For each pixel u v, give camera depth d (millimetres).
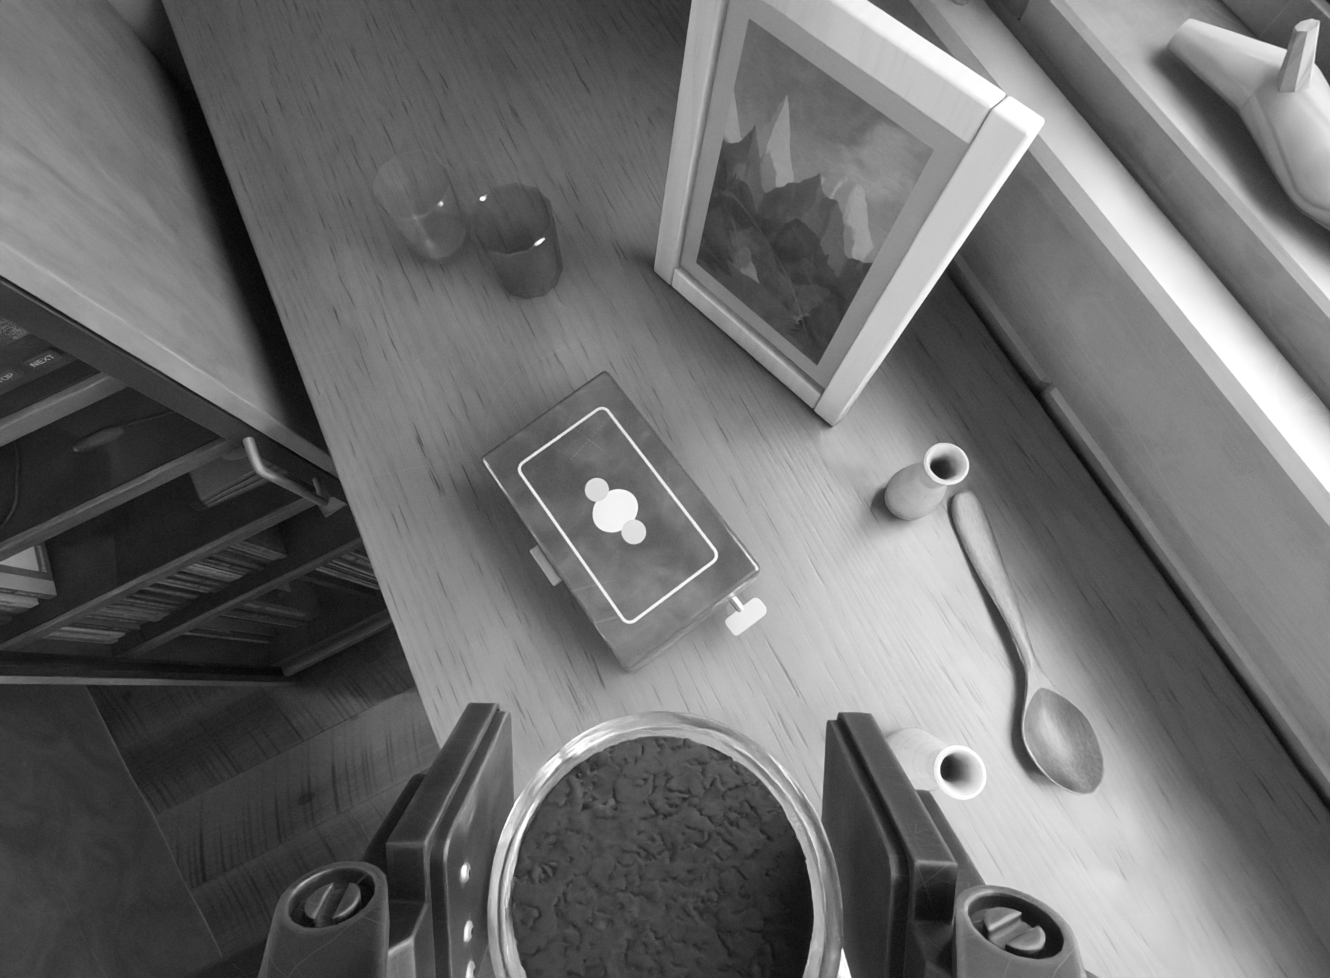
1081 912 431
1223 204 338
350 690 1419
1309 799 438
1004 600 472
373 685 1418
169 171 652
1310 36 296
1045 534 492
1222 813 439
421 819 92
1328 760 428
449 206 604
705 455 527
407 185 613
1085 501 496
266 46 668
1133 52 358
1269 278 333
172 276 554
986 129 306
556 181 602
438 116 630
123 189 543
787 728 472
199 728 1423
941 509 503
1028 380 530
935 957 81
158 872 1236
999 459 509
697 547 443
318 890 84
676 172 473
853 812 104
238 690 1437
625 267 575
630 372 550
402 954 83
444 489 536
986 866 442
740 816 109
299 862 1341
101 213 492
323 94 647
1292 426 328
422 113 632
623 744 114
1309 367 338
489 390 555
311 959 74
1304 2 330
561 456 466
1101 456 497
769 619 492
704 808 109
